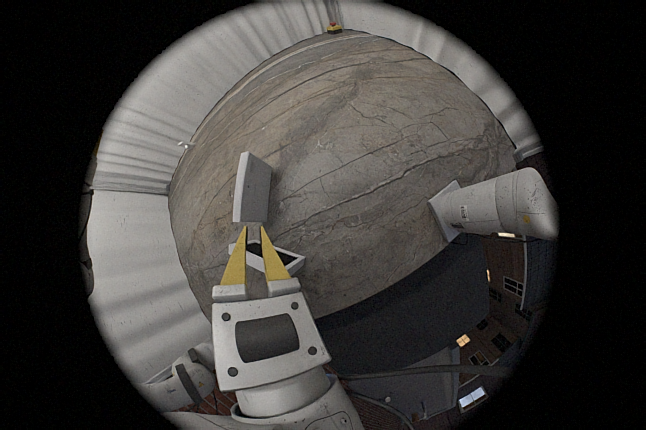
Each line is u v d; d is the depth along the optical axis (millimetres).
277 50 255
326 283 303
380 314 981
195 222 452
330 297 303
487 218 89
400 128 221
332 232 289
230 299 77
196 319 477
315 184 290
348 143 261
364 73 211
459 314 734
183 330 360
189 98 250
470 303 691
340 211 281
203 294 496
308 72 256
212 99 363
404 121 214
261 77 308
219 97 377
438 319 814
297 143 293
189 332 381
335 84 243
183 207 496
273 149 312
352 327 1060
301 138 289
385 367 987
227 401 254
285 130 298
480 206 99
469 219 129
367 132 245
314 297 315
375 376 52
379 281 270
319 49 223
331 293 302
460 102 130
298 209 306
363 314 1023
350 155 263
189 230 479
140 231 343
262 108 314
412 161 226
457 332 724
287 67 272
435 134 194
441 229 215
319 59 235
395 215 250
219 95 363
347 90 238
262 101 313
